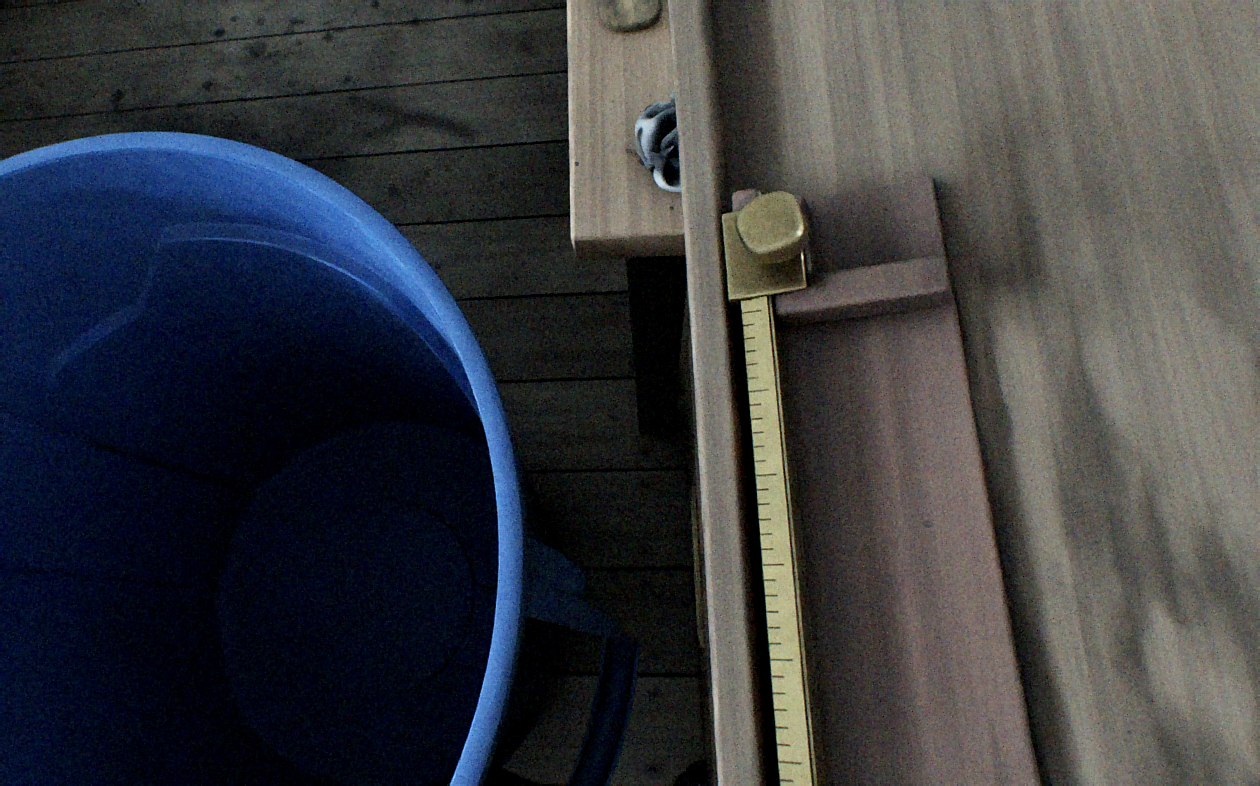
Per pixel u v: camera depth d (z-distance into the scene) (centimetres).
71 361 86.2
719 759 23.9
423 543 125.7
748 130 31.3
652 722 115.9
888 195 27.6
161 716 105.3
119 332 87.2
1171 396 23.0
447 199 148.1
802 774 22.3
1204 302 23.3
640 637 119.8
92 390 91.4
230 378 105.7
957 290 26.3
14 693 85.5
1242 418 22.2
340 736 120.2
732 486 26.0
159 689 108.2
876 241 27.3
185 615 119.9
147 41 171.0
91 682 96.9
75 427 94.9
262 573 128.2
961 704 22.5
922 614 23.6
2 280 75.2
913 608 23.7
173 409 104.0
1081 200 25.5
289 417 122.9
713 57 32.1
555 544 118.0
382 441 134.0
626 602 121.6
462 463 130.8
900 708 23.1
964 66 28.3
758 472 25.2
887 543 24.5
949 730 22.5
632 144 60.3
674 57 31.9
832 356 26.8
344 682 120.7
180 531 118.3
